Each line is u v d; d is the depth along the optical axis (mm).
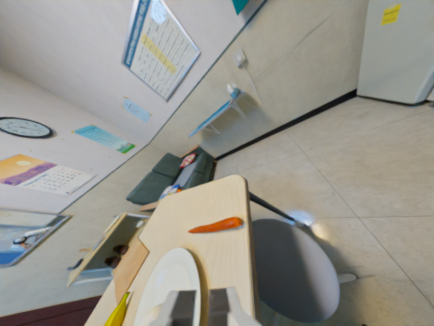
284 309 273
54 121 1171
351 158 748
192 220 315
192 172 1445
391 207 515
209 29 784
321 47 816
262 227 432
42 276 787
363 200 586
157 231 405
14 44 930
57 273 831
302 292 273
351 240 525
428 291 361
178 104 1267
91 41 880
